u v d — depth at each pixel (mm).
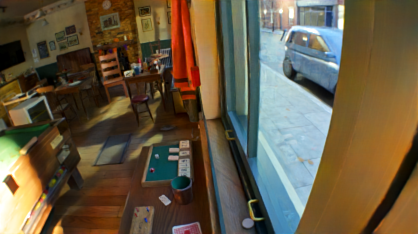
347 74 148
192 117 1727
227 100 896
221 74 890
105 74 4548
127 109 3957
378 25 89
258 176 540
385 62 91
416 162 87
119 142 2846
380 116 101
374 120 107
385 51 89
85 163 2442
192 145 1060
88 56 6075
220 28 795
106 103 4427
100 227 1567
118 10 5234
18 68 5121
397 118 87
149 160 955
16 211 984
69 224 1571
